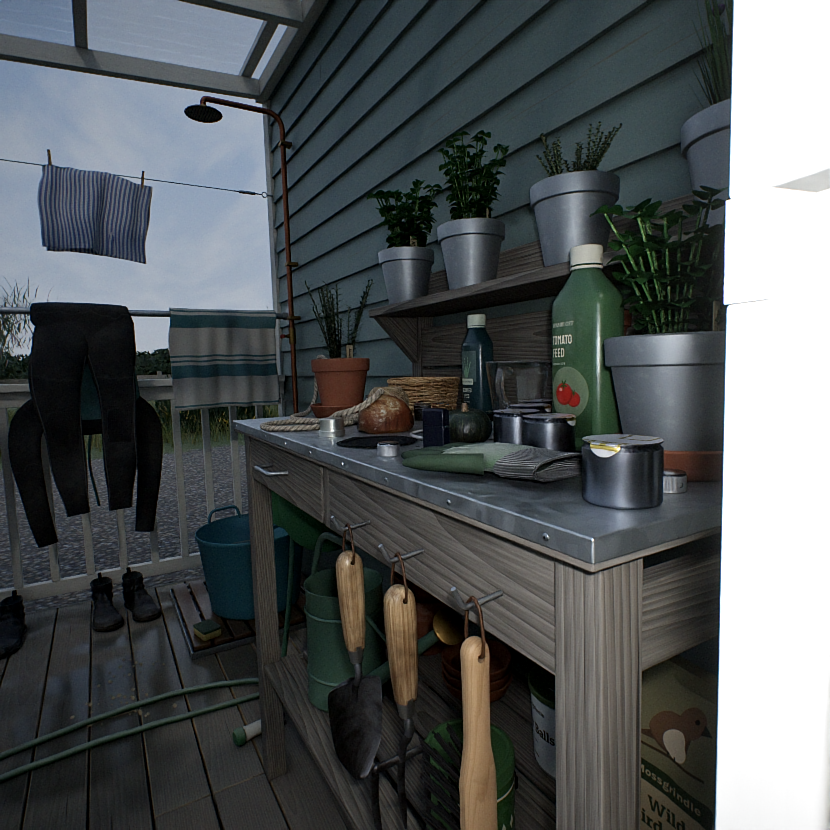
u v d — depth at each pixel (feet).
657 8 2.763
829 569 0.421
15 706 5.242
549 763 2.901
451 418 2.353
